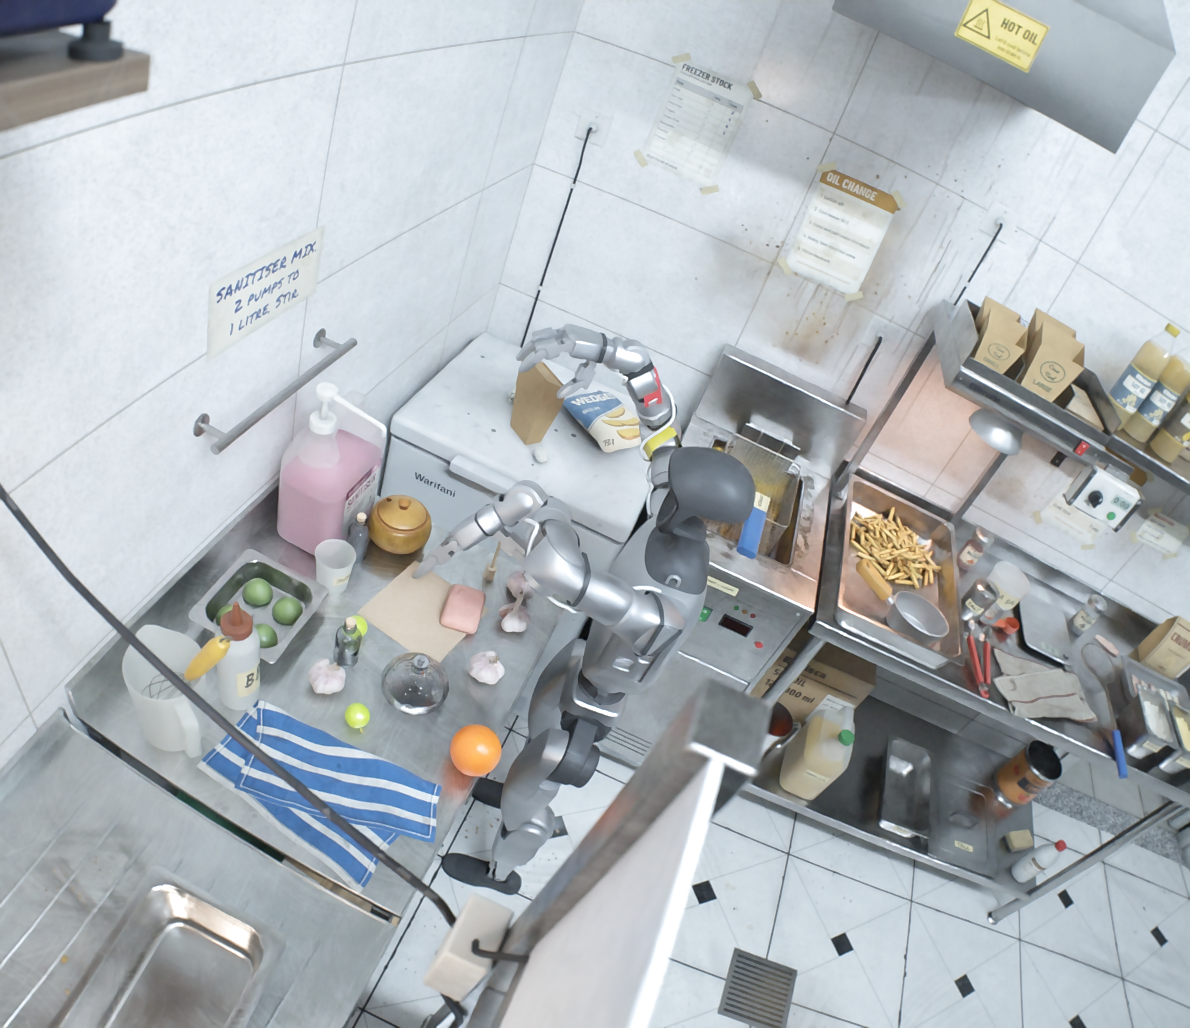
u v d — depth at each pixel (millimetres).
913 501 2008
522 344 2183
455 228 1616
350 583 1314
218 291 931
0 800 840
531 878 1866
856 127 1578
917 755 2199
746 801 2211
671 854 285
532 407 1724
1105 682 1687
